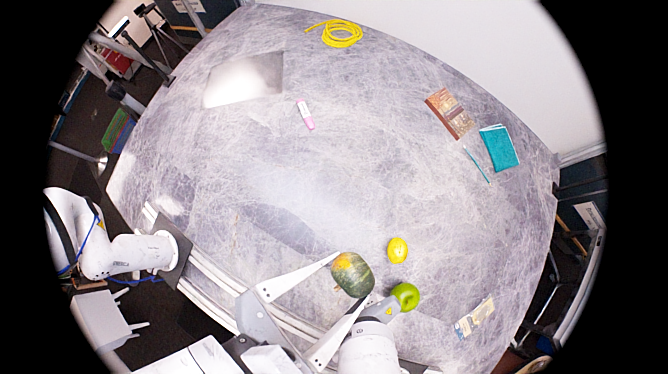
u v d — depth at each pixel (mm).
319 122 606
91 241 220
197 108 633
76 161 1561
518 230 531
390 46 668
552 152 579
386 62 650
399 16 572
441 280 514
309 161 585
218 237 552
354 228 549
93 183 1467
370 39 675
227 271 524
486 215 544
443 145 588
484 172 570
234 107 626
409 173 573
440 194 560
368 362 167
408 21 574
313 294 520
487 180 558
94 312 709
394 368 161
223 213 565
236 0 938
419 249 534
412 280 518
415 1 474
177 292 1270
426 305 501
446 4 418
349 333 230
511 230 530
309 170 580
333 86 631
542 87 411
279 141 598
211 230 556
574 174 626
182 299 1260
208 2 998
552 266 1118
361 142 592
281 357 107
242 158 591
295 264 537
